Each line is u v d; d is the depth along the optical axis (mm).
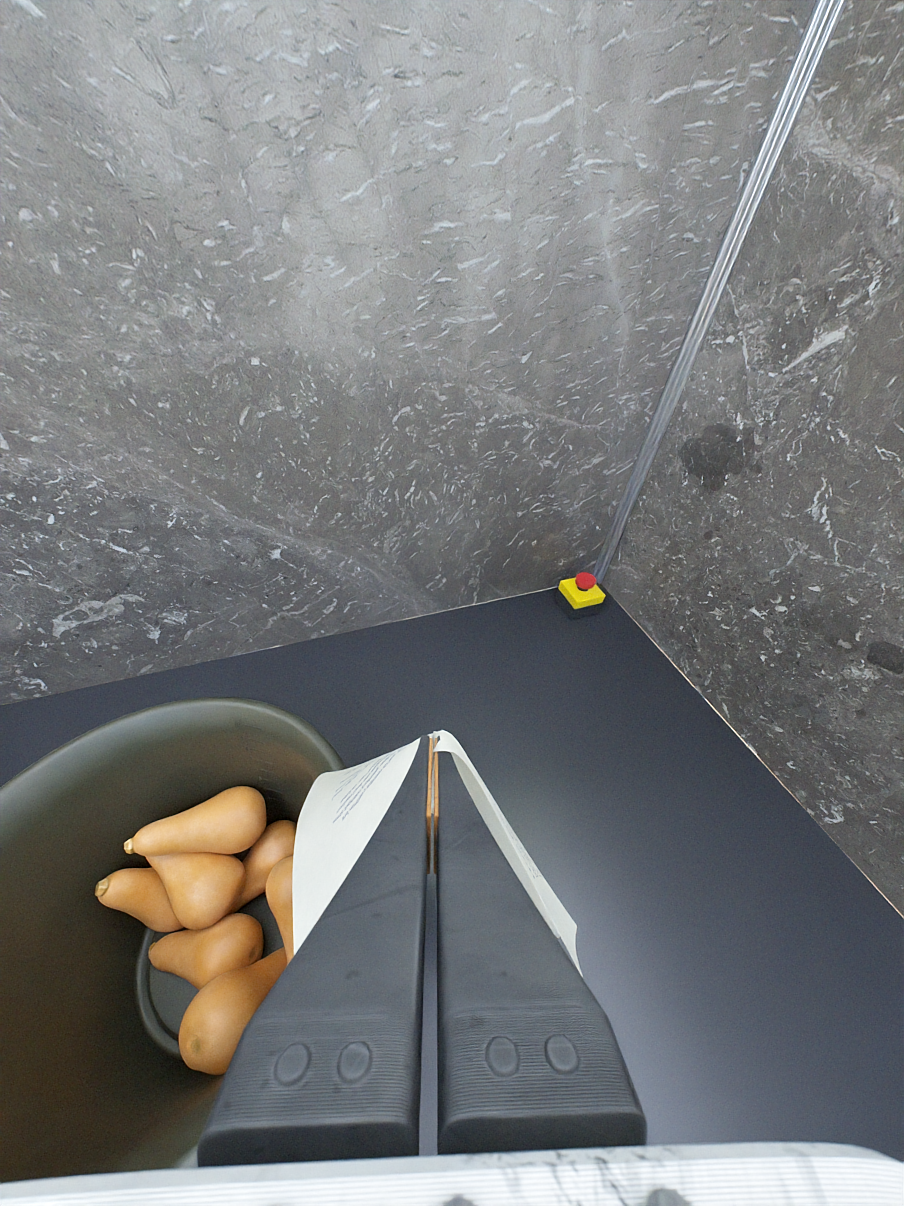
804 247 455
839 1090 400
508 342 515
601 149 416
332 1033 60
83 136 311
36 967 338
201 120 324
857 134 399
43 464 444
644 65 385
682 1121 381
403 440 558
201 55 304
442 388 527
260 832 436
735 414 563
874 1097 398
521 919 80
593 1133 53
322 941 74
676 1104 388
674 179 454
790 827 571
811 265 452
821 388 467
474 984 67
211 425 470
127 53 294
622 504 782
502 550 770
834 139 415
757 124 445
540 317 507
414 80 345
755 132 449
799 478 507
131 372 415
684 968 458
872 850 519
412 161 377
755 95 427
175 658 690
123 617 604
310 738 374
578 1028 61
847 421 451
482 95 364
